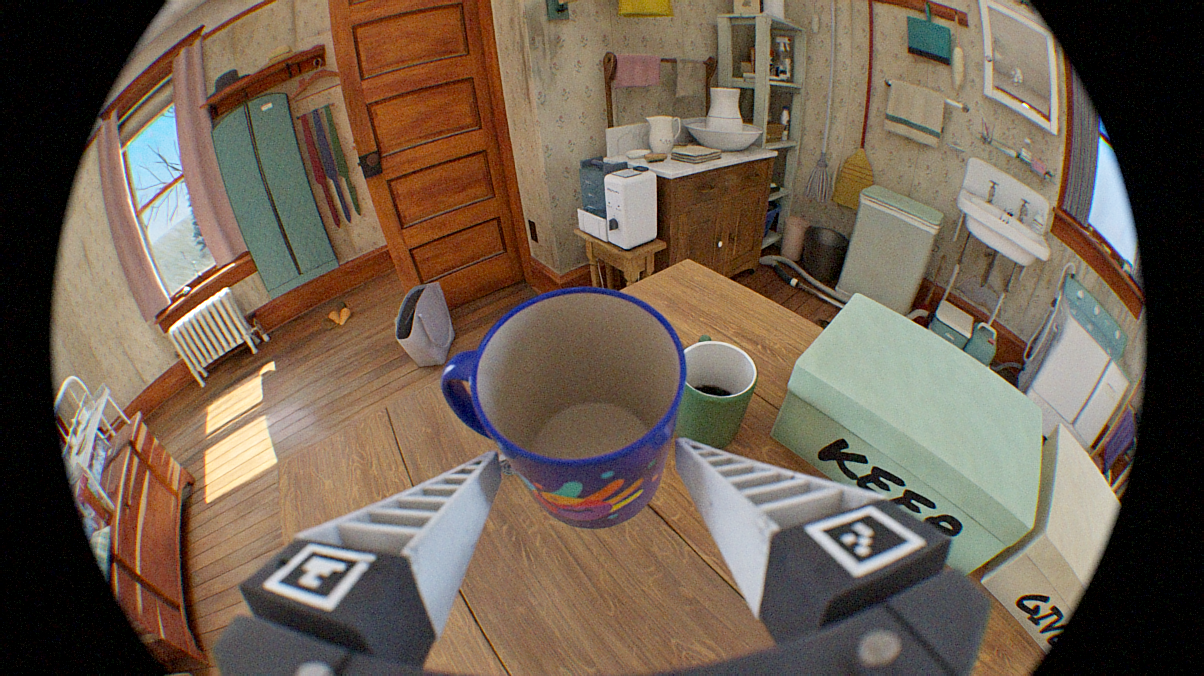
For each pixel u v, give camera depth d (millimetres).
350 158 1956
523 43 1134
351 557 56
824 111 1663
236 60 1037
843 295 1812
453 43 1269
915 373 287
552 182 1507
